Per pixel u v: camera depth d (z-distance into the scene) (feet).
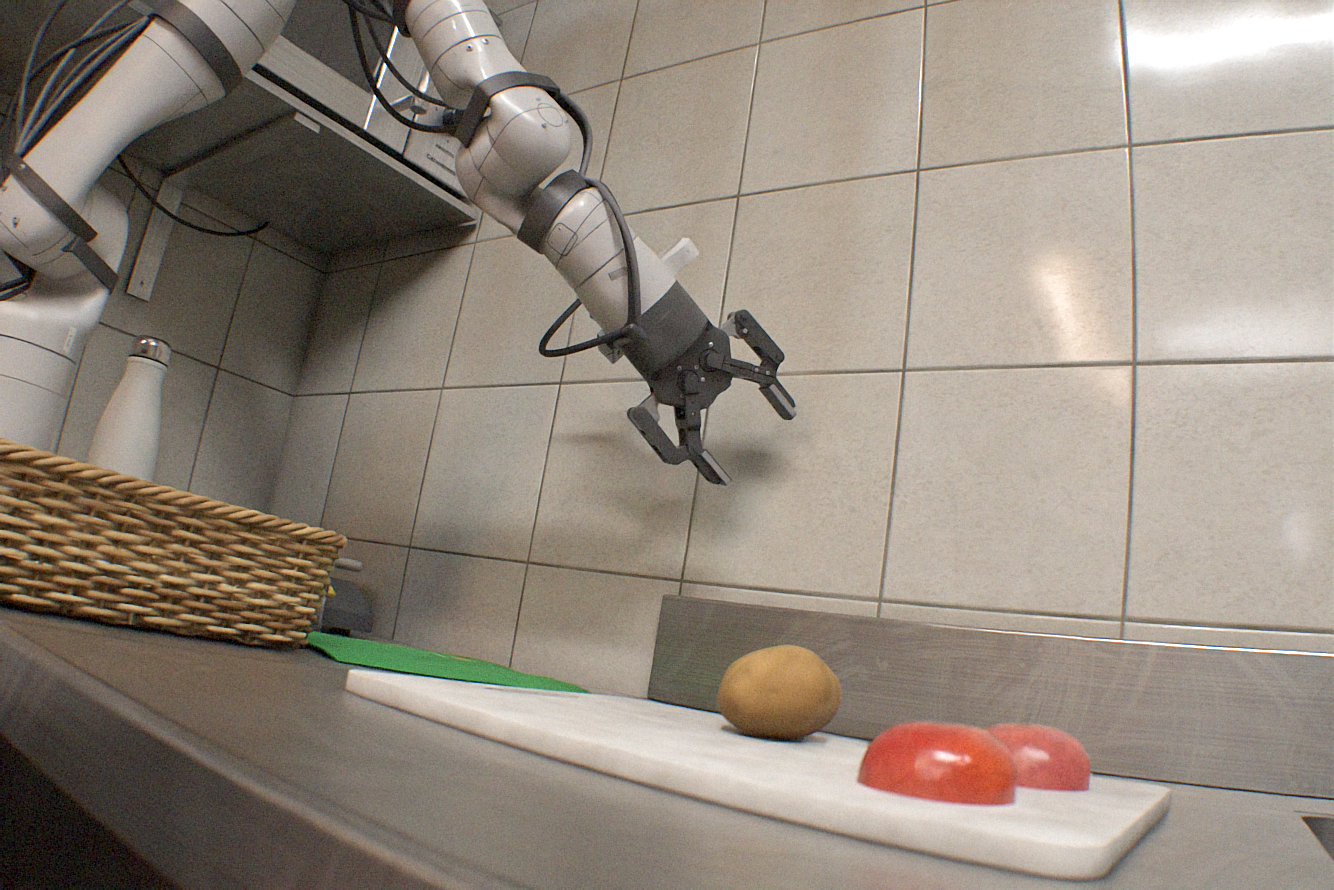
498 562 3.319
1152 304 2.257
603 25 3.866
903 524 2.502
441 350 3.841
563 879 0.607
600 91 3.740
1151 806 1.143
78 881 3.161
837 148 2.976
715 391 2.561
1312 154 2.087
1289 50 2.179
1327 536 1.867
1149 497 2.140
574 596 3.079
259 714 1.043
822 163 2.994
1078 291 2.386
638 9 3.764
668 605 2.794
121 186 3.635
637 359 2.480
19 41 2.779
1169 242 2.269
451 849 0.631
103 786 0.856
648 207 3.387
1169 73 2.376
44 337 2.088
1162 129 2.352
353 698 1.411
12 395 2.023
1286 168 2.122
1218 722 1.857
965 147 2.703
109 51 2.209
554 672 3.038
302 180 3.720
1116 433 2.231
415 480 3.707
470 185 2.367
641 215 3.395
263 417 4.286
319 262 4.550
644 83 3.600
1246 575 1.955
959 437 2.477
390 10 2.467
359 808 0.695
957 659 2.257
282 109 3.139
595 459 3.192
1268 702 1.805
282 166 3.607
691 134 3.370
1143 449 2.180
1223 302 2.148
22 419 2.042
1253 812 1.396
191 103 2.244
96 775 0.870
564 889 0.582
